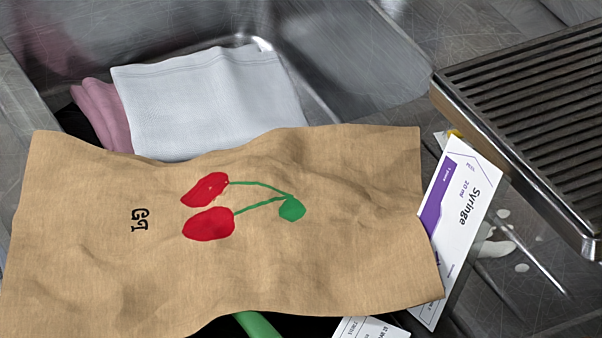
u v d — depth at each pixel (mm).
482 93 1357
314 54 1769
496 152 1273
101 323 1271
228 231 1328
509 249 1356
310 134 1465
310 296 1264
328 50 1737
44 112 1494
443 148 1457
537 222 1385
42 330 1261
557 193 1224
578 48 1365
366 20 1645
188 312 1276
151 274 1306
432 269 1260
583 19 1569
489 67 1345
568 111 1300
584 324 1284
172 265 1312
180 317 1276
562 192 1225
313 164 1418
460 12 1613
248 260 1303
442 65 1546
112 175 1408
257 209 1342
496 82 1330
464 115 1303
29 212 1376
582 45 1368
